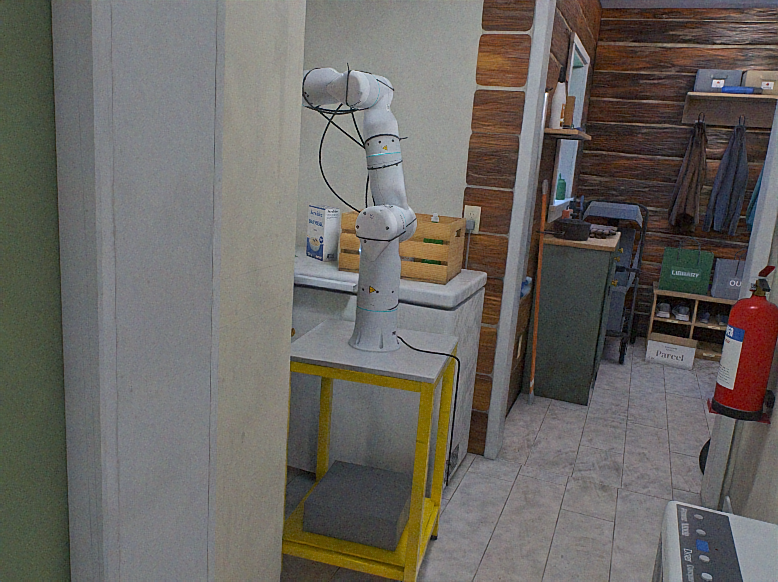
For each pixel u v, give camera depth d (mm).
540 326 3675
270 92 993
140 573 710
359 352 1921
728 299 4588
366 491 2096
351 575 2076
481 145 2722
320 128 2979
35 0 548
